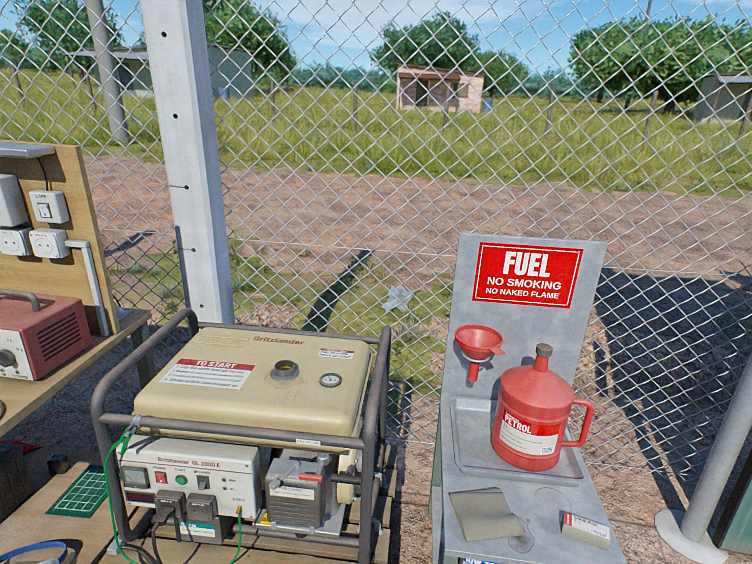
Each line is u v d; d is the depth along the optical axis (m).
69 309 1.063
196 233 1.414
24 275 1.164
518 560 0.956
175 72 1.237
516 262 1.213
